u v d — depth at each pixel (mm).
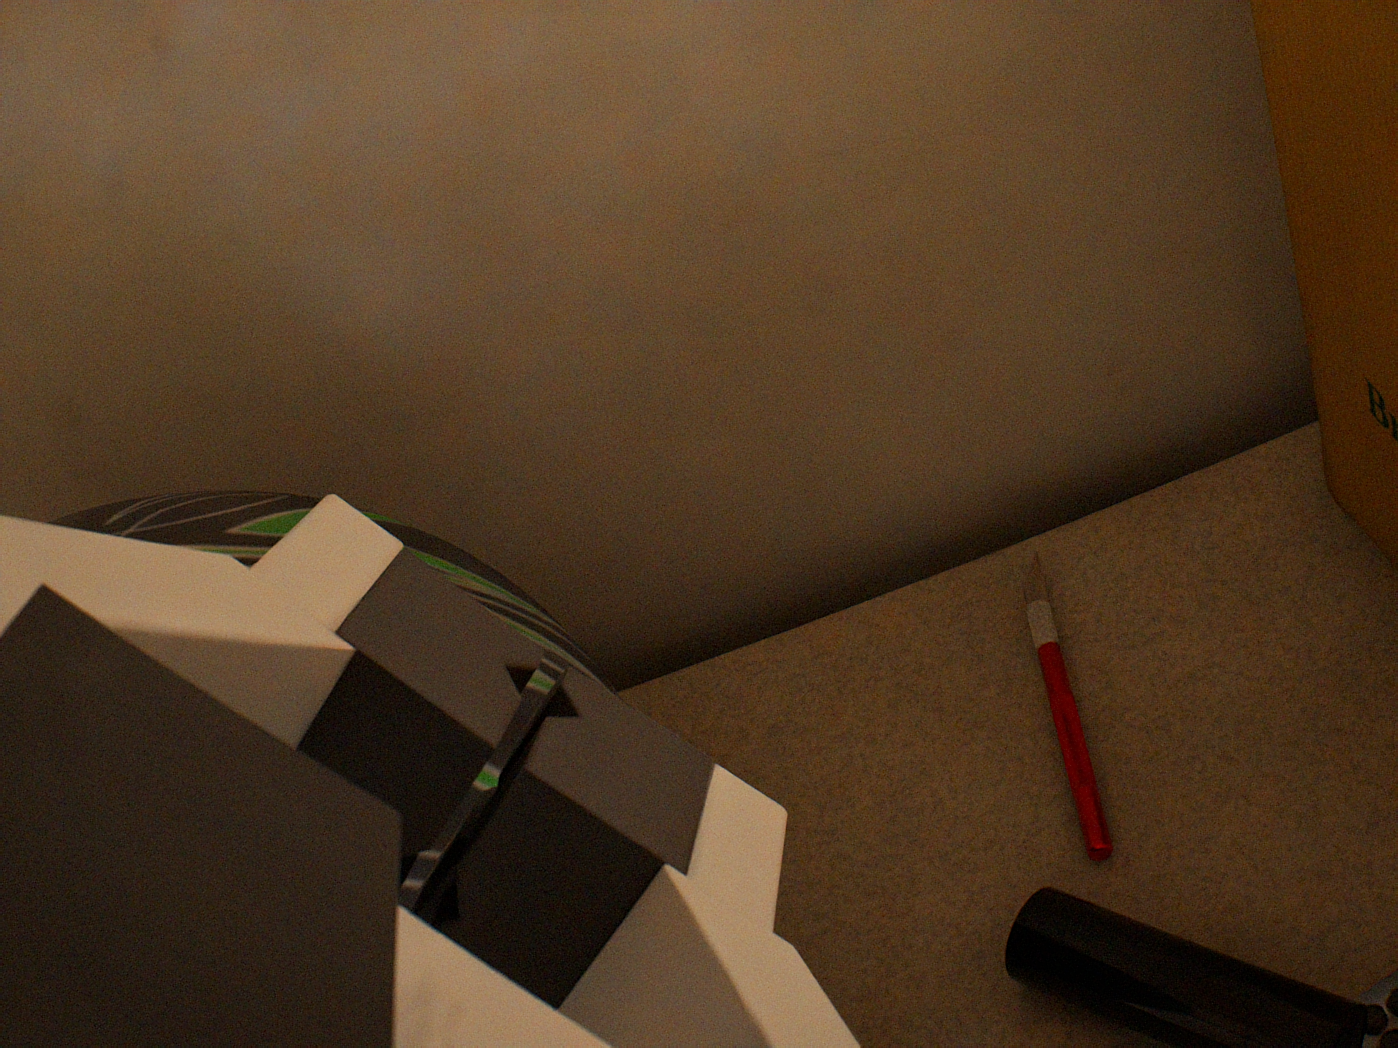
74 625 57
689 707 728
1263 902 580
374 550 100
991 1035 573
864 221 698
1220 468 741
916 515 771
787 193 687
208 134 635
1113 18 676
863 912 627
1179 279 738
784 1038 79
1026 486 774
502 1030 53
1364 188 571
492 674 96
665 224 684
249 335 675
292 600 89
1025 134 693
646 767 97
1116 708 664
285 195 651
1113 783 639
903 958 607
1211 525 719
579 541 747
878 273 710
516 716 476
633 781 95
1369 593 667
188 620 79
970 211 705
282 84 631
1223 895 588
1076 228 717
